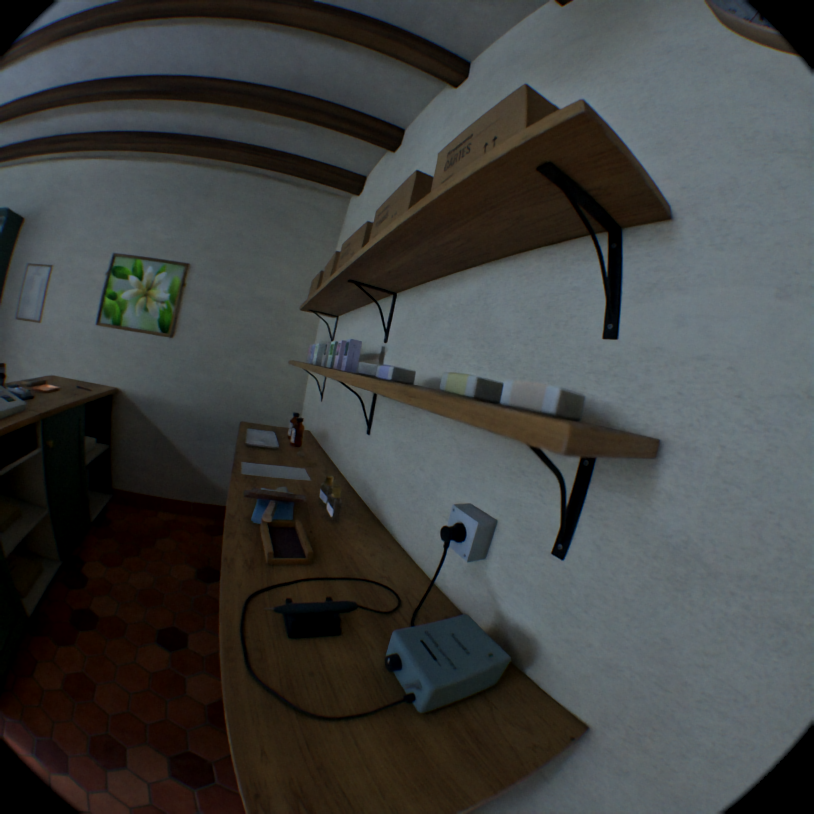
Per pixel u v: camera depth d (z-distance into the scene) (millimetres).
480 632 400
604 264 359
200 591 1337
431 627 404
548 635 370
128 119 997
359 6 563
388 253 721
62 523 937
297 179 2031
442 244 614
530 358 522
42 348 1359
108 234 1501
